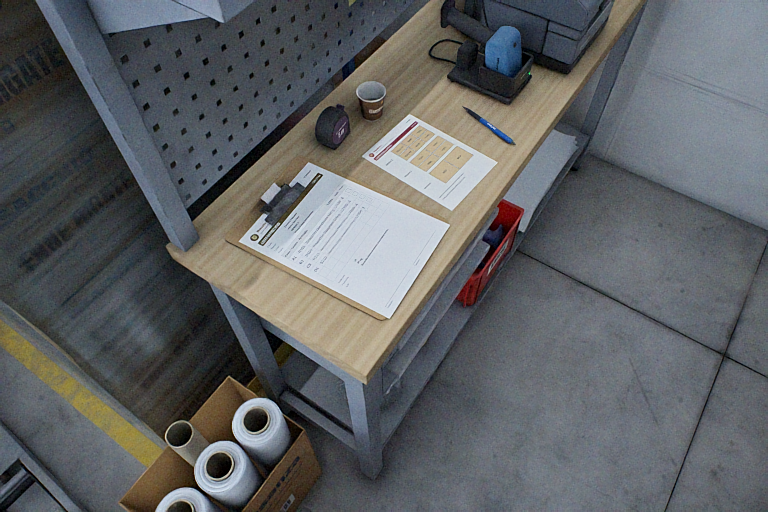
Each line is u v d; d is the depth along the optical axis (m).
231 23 0.836
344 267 0.947
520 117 1.143
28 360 1.835
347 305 0.910
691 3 1.697
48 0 0.590
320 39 1.037
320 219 1.002
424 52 1.259
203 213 1.016
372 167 1.073
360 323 0.893
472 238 1.018
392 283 0.929
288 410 1.694
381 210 1.012
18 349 1.857
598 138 2.230
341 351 0.867
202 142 0.903
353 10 1.082
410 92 1.187
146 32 0.722
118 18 0.605
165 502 1.114
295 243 0.974
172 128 0.836
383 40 2.103
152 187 0.832
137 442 1.688
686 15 1.729
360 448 1.389
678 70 1.861
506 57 1.101
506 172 1.063
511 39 1.100
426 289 0.925
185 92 0.824
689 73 1.847
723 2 1.647
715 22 1.697
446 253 0.964
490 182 1.050
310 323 0.893
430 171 1.066
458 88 1.193
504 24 1.200
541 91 1.185
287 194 1.025
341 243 0.973
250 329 1.246
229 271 0.948
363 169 1.070
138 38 0.717
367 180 1.055
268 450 1.212
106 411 1.740
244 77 0.914
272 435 1.183
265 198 1.010
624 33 1.746
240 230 0.991
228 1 0.495
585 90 2.111
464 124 1.134
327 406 1.537
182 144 0.868
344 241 0.976
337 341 0.876
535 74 1.214
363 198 1.028
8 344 1.867
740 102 1.820
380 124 1.136
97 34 0.648
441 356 1.614
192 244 0.974
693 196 2.169
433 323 1.144
